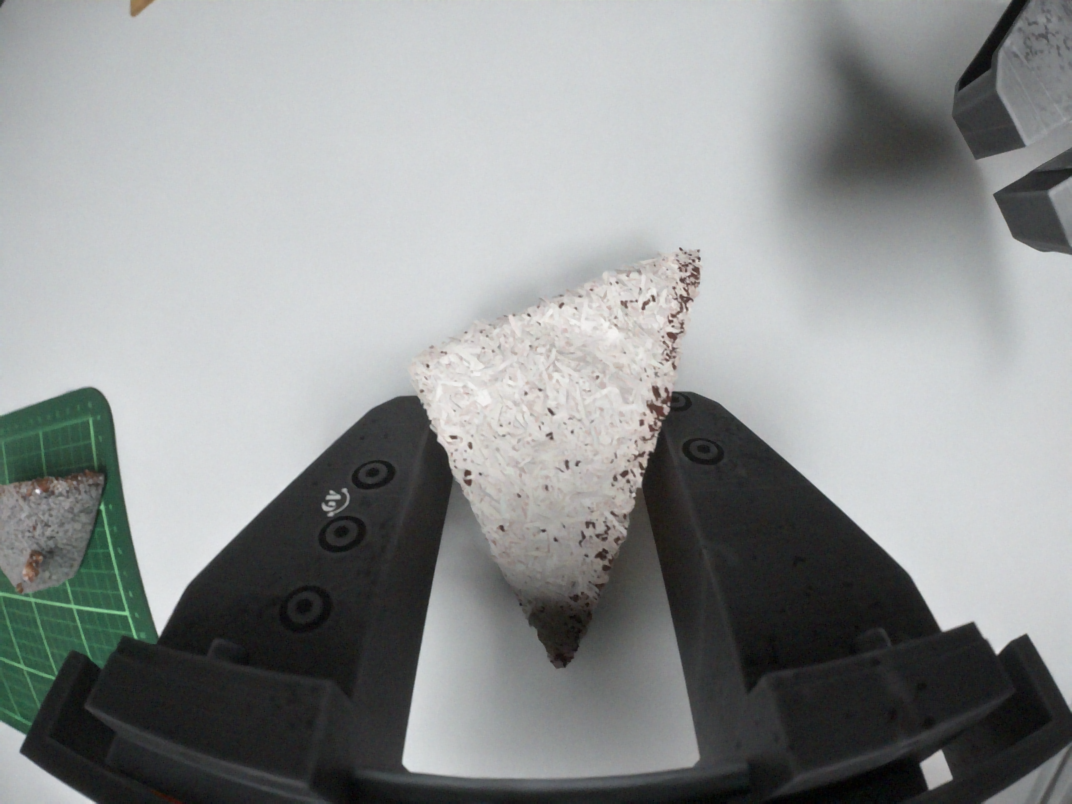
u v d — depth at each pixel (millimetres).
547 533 94
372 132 159
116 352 158
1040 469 152
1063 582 149
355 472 85
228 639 53
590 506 94
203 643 52
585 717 152
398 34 161
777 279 156
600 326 97
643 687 152
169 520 156
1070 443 152
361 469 85
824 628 54
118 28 166
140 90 163
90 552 153
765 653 52
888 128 157
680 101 158
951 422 153
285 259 158
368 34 161
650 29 160
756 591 61
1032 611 149
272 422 156
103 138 162
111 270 160
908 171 157
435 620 154
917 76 158
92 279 160
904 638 50
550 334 97
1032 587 150
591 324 97
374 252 158
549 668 153
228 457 156
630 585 153
